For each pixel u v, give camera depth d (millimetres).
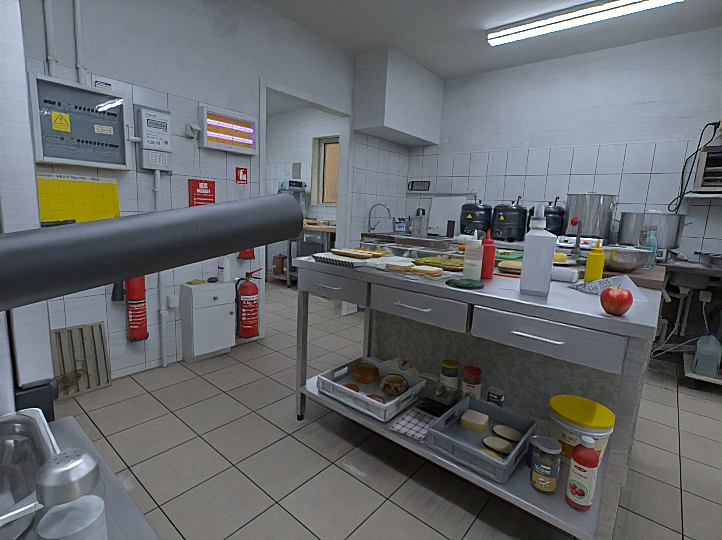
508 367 1878
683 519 1450
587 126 3305
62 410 1962
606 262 1612
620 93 3133
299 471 1603
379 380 2031
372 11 2762
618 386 1583
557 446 1257
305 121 5586
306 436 1849
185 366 2556
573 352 1073
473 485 1574
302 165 5714
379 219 4220
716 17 2606
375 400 1766
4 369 403
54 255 118
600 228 2984
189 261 155
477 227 3717
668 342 3082
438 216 4264
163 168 2331
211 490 1473
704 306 2919
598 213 2966
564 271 1536
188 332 2558
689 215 2924
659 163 3011
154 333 2486
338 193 3802
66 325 2107
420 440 1532
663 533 1380
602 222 2977
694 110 2853
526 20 2760
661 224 2698
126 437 1769
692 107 2859
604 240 2968
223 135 2603
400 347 2298
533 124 3585
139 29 2181
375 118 3476
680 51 2872
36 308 420
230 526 1314
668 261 2807
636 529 1391
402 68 3513
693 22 2685
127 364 2384
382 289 1497
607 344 1017
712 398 2485
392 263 1578
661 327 2956
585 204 2994
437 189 4295
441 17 2796
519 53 3343
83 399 2078
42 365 431
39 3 1841
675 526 1414
